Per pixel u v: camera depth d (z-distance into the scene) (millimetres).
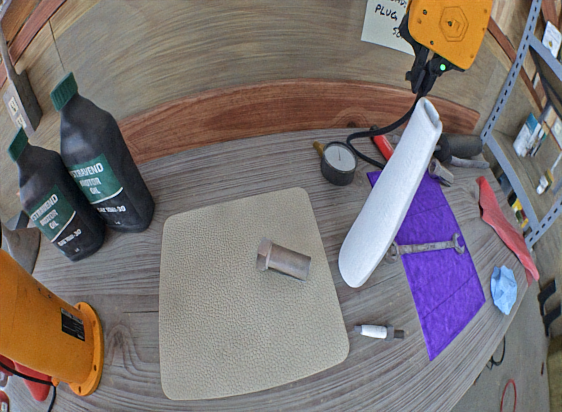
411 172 120
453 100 417
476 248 285
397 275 262
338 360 208
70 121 125
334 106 374
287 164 354
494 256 275
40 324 81
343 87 346
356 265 201
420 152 110
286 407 183
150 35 214
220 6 225
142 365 185
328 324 228
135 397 162
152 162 351
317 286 251
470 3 89
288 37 284
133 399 160
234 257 265
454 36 130
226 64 294
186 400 176
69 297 199
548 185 345
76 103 128
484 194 362
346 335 222
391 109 398
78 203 193
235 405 181
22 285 66
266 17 254
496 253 279
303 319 231
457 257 270
